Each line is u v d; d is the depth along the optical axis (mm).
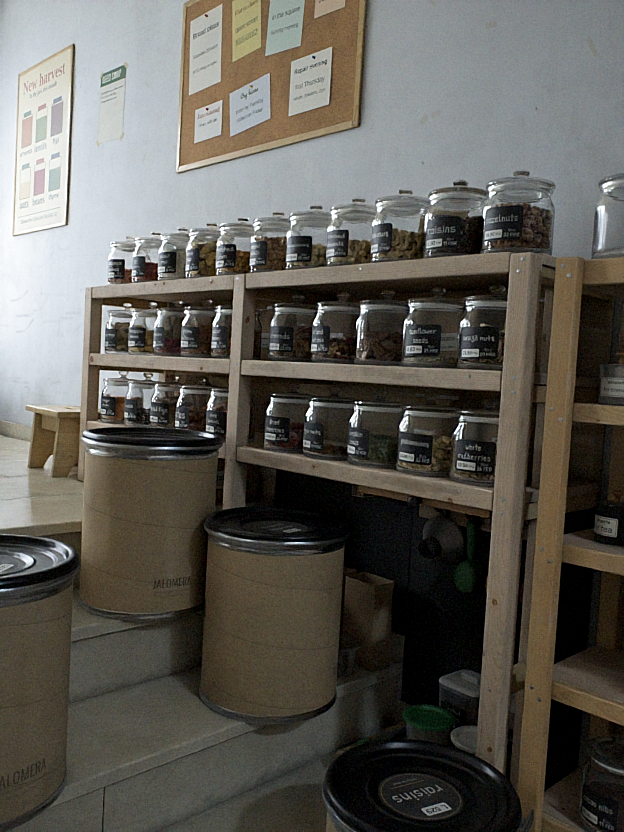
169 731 1603
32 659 1247
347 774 1372
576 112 1721
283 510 1953
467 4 1930
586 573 1674
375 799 1307
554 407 1375
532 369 1422
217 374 2619
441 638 1971
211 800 1645
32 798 1269
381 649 2016
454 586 1942
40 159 3652
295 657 1667
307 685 1686
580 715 1700
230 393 2015
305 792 1724
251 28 2524
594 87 1690
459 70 1947
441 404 1820
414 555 2034
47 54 3623
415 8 2049
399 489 1607
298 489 2358
